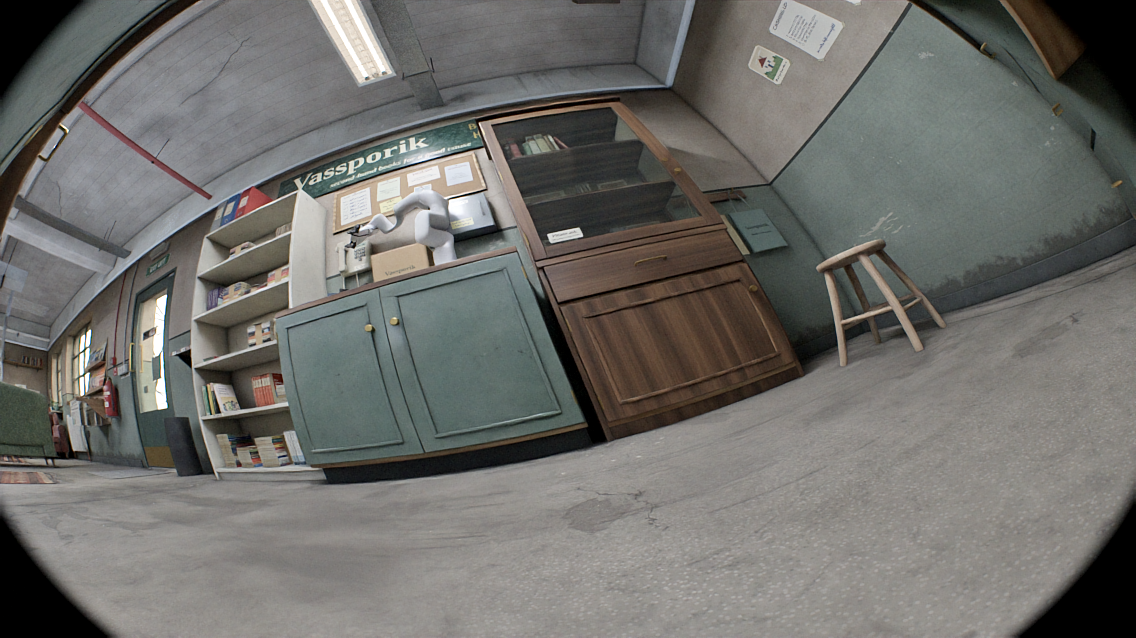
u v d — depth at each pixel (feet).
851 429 1.394
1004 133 1.088
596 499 1.673
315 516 1.753
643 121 6.492
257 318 5.055
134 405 4.318
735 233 5.263
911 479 0.659
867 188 3.673
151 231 6.307
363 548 1.194
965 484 0.430
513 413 3.221
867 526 0.557
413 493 2.429
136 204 5.315
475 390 3.302
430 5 4.169
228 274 4.864
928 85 1.633
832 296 3.185
